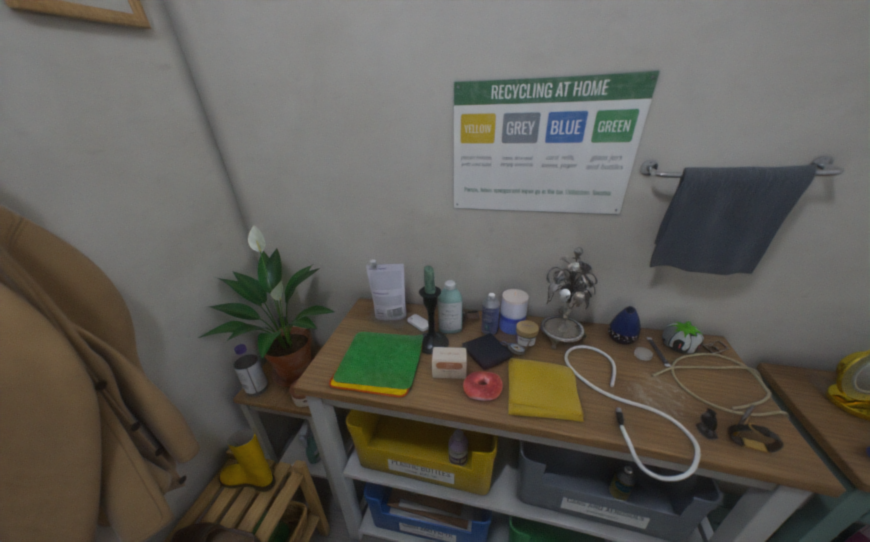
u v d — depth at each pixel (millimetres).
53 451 616
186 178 962
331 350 996
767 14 661
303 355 1141
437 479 1024
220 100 974
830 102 703
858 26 650
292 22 835
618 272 965
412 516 1304
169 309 948
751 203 738
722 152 774
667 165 808
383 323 1095
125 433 706
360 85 869
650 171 788
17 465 603
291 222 1130
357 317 1127
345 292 1233
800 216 806
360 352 974
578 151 829
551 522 963
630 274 960
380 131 915
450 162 914
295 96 920
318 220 1102
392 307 1074
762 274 886
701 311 970
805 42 669
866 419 831
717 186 734
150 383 760
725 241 789
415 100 857
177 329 976
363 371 911
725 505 1211
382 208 1029
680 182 774
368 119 906
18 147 662
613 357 932
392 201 1010
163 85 889
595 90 762
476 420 788
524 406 797
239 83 938
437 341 981
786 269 869
